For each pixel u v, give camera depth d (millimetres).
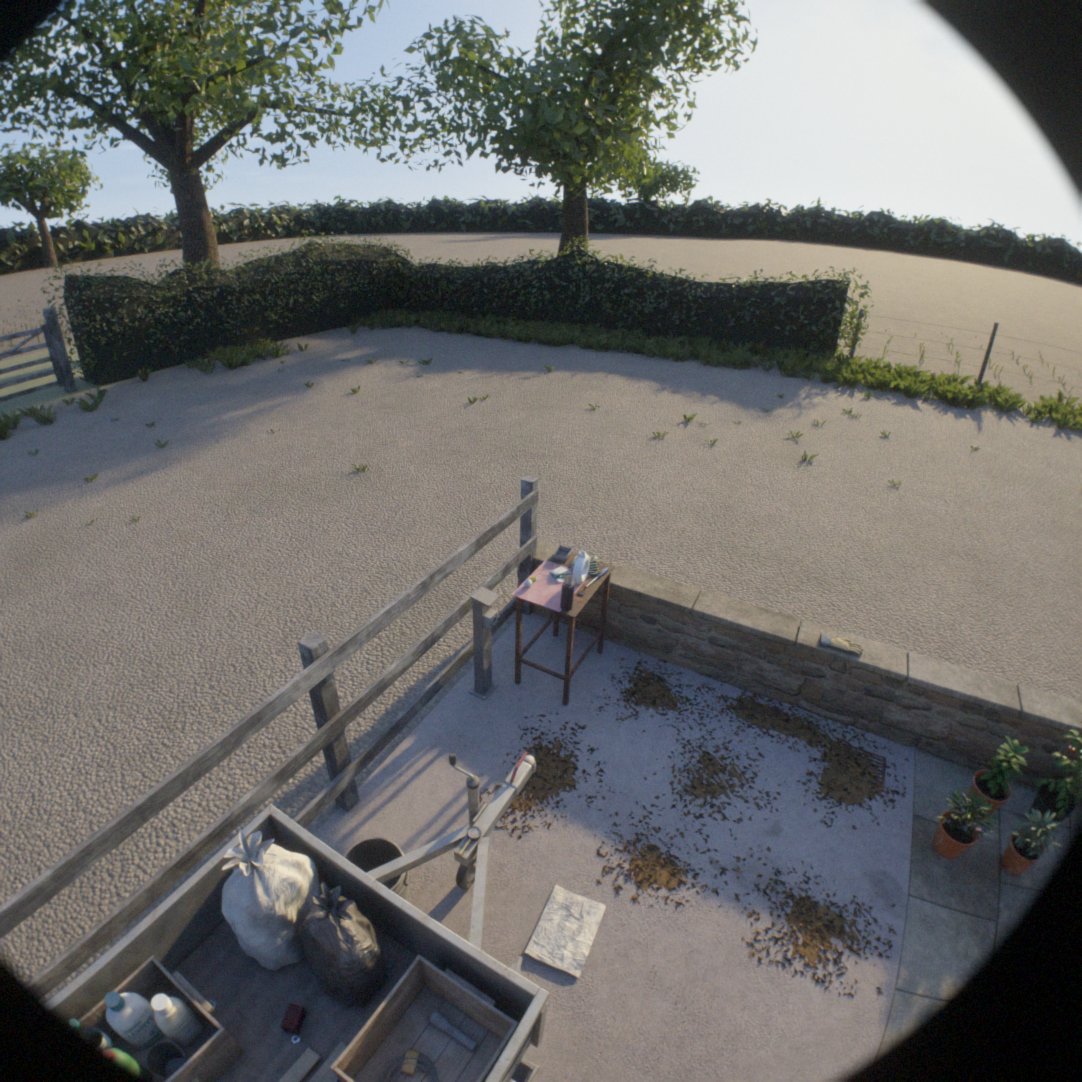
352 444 7462
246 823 2801
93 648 3951
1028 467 6782
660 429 7883
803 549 5098
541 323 13844
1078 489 6202
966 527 5411
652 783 3012
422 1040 1593
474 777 2289
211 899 1837
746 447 7287
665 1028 1982
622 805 2900
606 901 2459
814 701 3364
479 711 3478
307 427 8062
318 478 6527
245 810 2193
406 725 3394
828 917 2312
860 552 5036
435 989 1706
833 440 7527
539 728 3359
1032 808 2343
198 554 5095
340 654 2481
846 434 7738
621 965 2210
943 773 2937
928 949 2108
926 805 2771
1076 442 7682
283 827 1991
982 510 5731
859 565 4850
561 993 2121
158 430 8073
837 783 2935
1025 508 5765
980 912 2201
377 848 2500
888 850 2573
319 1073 1482
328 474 6624
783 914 2353
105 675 3714
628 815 2848
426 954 1788
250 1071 1477
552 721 3405
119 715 3406
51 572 4817
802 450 7202
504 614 3846
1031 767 2747
